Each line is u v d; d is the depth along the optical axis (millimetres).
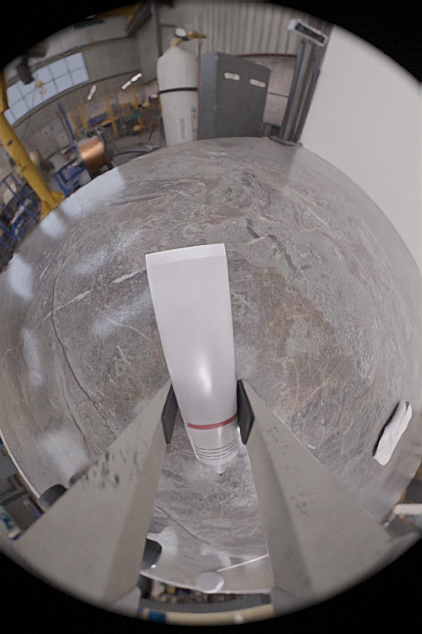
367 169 152
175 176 164
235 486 73
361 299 116
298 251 129
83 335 108
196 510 62
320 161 241
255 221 138
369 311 113
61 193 1608
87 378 98
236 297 116
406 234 154
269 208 145
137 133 2775
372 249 140
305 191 164
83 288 119
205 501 67
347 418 84
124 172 178
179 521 54
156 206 144
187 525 51
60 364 100
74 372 99
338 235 140
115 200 153
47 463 59
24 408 79
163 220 138
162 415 55
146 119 2668
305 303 115
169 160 183
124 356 104
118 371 101
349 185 211
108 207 149
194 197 148
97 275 122
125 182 166
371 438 68
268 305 114
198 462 82
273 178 168
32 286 122
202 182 157
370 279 124
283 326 110
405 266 142
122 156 651
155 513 57
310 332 108
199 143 214
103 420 89
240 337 108
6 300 119
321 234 138
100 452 79
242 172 169
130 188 159
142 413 54
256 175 168
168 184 157
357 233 146
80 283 121
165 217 139
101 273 123
